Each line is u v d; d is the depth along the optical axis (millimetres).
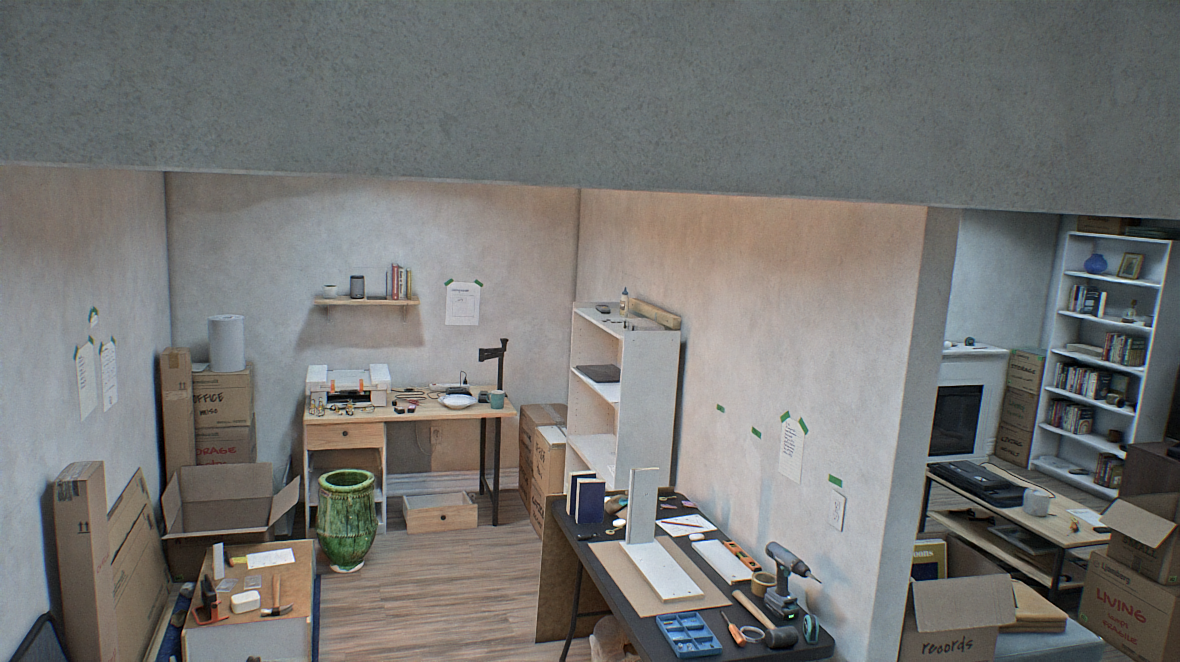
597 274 4751
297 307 4722
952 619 2335
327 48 562
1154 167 806
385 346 4920
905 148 715
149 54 531
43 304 2589
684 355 3551
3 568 2263
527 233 5035
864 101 694
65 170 2798
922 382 2171
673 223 3658
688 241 3502
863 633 2324
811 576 2405
